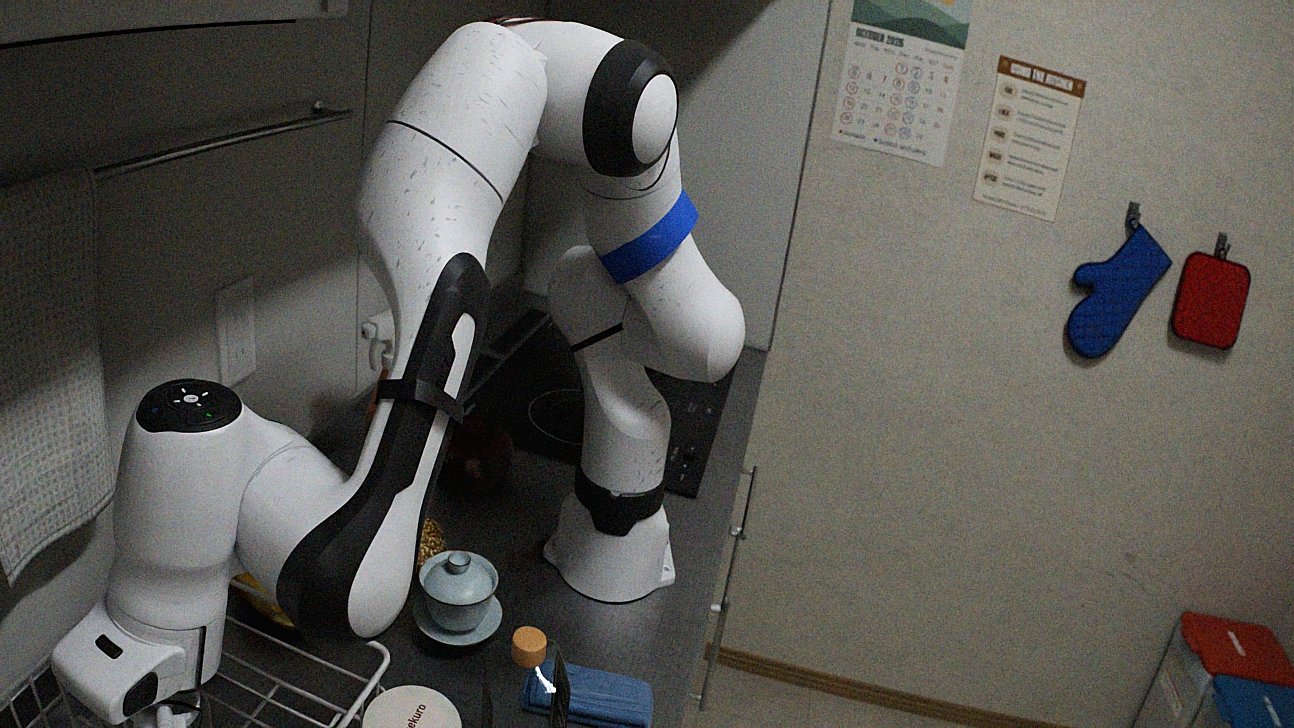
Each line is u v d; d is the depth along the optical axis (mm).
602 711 831
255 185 919
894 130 1686
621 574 1024
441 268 530
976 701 2073
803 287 1844
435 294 523
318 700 762
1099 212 1625
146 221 744
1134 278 1610
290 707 773
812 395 1918
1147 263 1593
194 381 483
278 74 912
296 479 509
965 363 1805
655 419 979
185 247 814
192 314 849
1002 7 1549
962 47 1595
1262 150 1476
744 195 1808
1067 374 1751
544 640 709
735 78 1731
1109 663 1944
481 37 568
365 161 564
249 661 813
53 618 680
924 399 1855
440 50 576
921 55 1623
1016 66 1578
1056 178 1628
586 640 958
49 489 604
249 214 920
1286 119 1438
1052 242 1673
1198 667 1670
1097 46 1519
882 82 1661
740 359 1837
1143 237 1580
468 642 883
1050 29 1536
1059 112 1583
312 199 1051
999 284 1731
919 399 1858
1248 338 1607
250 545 498
